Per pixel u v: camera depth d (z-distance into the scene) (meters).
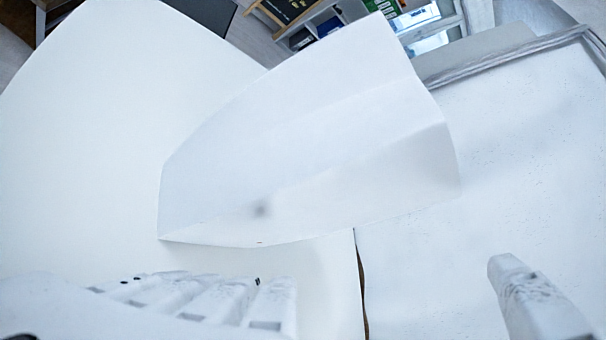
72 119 0.151
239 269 0.300
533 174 0.359
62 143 0.138
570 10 0.434
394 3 1.890
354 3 2.150
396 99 0.099
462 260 0.440
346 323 0.456
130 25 0.227
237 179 0.139
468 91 0.514
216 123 0.174
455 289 0.423
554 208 0.308
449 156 0.082
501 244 0.387
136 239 0.197
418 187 0.103
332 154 0.102
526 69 0.395
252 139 0.147
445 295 0.434
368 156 0.091
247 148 0.146
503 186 0.407
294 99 0.136
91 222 0.156
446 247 0.477
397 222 0.555
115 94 0.207
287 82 0.139
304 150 0.116
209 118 0.185
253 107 0.152
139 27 0.243
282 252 0.380
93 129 0.176
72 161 0.148
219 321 0.050
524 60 0.397
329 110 0.122
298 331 0.340
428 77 0.556
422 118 0.081
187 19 0.337
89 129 0.172
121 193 0.196
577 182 0.269
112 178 0.190
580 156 0.266
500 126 0.452
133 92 0.231
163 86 0.275
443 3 2.164
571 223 0.263
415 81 0.102
